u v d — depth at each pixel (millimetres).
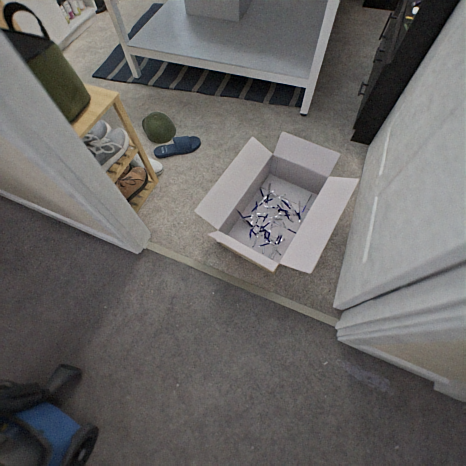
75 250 1230
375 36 1847
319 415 889
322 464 831
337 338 993
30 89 535
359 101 1563
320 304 1053
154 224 1268
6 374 1006
